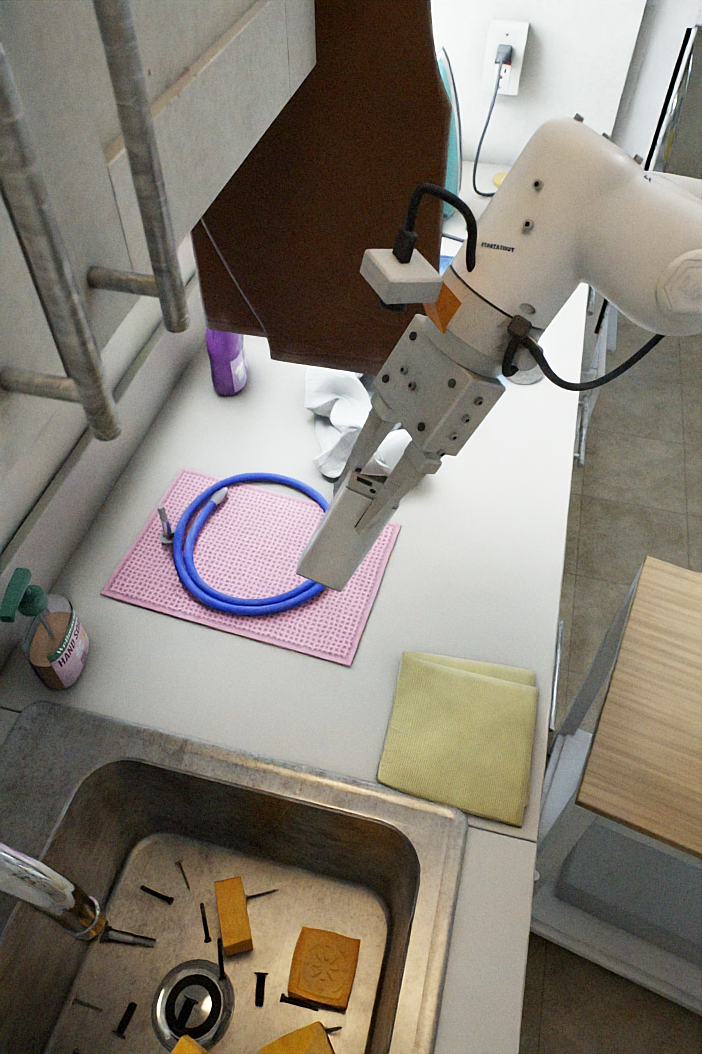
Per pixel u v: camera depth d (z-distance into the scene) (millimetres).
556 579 955
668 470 2331
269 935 876
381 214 703
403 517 1020
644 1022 1418
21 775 790
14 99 207
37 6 273
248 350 1249
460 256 465
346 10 583
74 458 950
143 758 803
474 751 802
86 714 833
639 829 927
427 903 713
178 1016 823
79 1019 823
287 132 666
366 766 800
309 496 1043
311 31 570
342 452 1054
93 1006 828
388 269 425
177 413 1151
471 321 461
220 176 459
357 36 595
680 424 2464
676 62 1480
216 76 427
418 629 908
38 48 277
